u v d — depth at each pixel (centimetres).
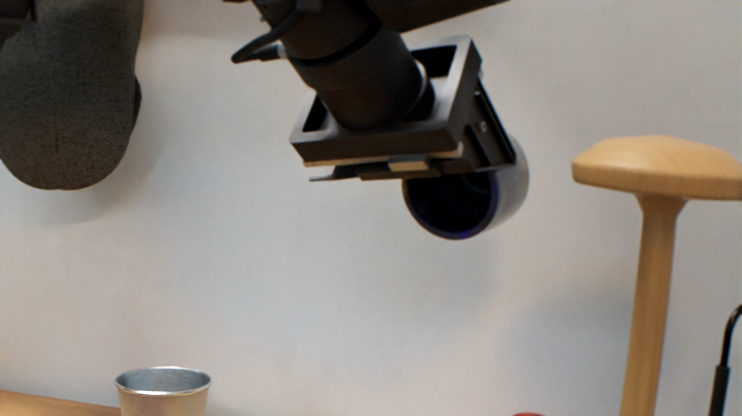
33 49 76.6
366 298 81.2
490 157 54.2
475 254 75.8
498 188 56.3
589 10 65.9
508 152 55.5
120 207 89.7
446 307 78.2
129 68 75.7
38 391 100.2
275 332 86.0
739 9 60.5
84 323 95.2
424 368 80.5
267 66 79.2
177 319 90.3
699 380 69.8
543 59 68.7
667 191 44.2
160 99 84.7
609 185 46.4
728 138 63.7
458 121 48.1
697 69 63.4
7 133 81.8
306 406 86.7
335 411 85.5
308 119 53.9
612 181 46.1
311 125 54.1
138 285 91.2
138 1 76.2
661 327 50.2
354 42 46.1
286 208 82.2
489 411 78.9
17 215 95.3
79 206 91.7
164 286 89.9
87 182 82.5
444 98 47.9
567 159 70.1
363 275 80.8
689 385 70.3
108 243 91.4
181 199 86.6
